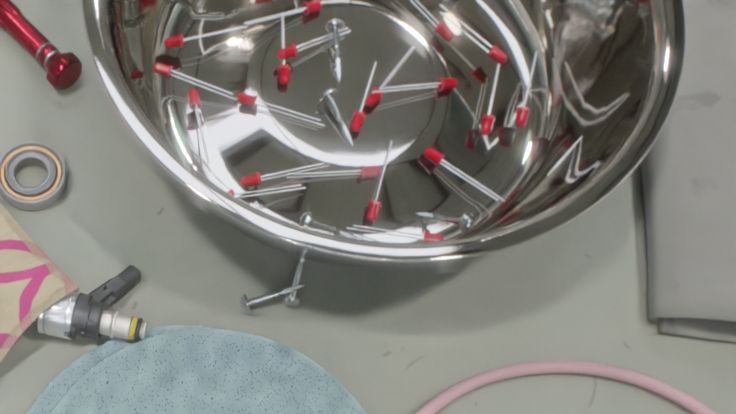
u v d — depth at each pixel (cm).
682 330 41.9
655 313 41.7
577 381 41.6
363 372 41.7
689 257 41.6
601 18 42.8
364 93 44.9
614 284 42.9
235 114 44.7
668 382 41.6
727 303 40.7
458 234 43.1
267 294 41.9
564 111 44.0
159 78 45.4
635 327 42.4
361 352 41.9
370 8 46.3
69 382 40.9
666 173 43.2
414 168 43.8
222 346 40.7
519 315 42.5
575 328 42.3
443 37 45.5
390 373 41.7
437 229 43.3
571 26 44.3
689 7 45.4
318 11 46.3
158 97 45.0
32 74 46.0
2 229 43.1
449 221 42.1
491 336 42.2
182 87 45.5
